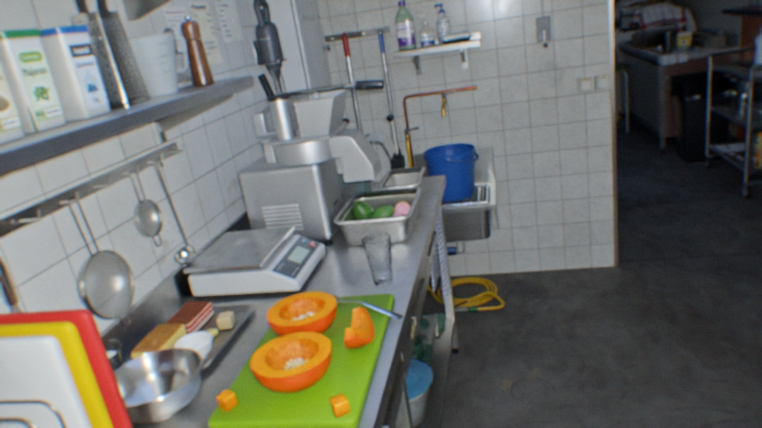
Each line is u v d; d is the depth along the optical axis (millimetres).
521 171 3354
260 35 2362
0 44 952
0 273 1080
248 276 1638
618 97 7166
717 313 2825
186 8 1887
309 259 1754
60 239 1286
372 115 3392
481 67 3190
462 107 3285
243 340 1433
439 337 2621
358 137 1922
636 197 4489
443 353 2499
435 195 2319
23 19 1235
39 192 1239
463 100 3270
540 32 3042
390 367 1227
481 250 3570
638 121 6860
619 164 5364
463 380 2627
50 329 871
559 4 3011
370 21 3208
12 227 1160
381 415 1112
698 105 4889
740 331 2659
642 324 2833
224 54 2128
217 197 1991
